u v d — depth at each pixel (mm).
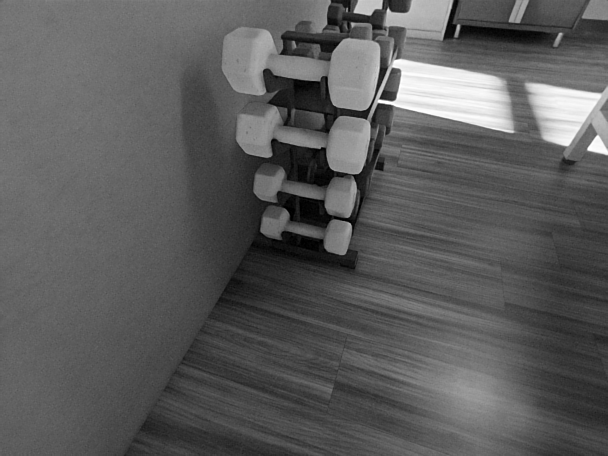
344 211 654
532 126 1486
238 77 511
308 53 687
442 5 2193
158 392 669
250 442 624
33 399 409
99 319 479
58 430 455
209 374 711
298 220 867
